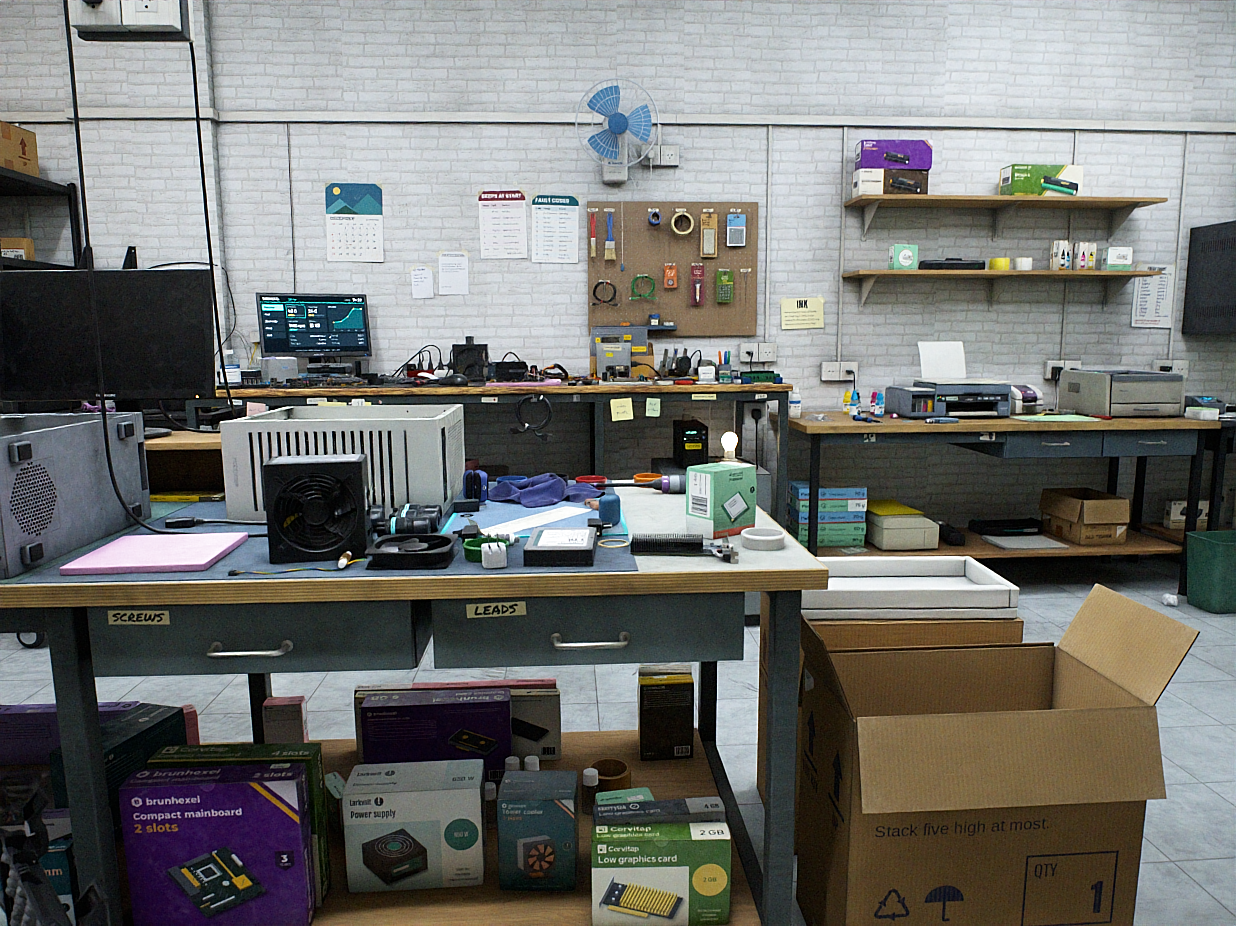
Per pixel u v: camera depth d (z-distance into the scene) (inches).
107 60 139.99
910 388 142.92
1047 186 148.36
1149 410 140.41
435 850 57.01
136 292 68.21
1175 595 142.80
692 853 52.77
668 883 53.04
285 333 141.42
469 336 147.50
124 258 144.96
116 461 57.85
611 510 57.63
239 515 60.80
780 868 52.03
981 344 158.67
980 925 54.65
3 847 45.14
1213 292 152.06
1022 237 156.06
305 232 148.38
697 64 148.02
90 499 54.60
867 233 154.26
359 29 143.84
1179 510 156.88
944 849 53.62
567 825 56.37
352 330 146.98
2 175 125.89
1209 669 110.91
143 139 142.23
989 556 140.56
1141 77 152.89
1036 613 134.28
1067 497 148.55
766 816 52.42
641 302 152.88
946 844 53.57
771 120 149.38
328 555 49.94
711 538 54.98
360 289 150.42
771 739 50.84
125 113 140.63
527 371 126.63
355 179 147.53
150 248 144.97
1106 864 54.55
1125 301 159.07
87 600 45.77
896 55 149.77
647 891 53.09
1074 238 156.67
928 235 154.97
